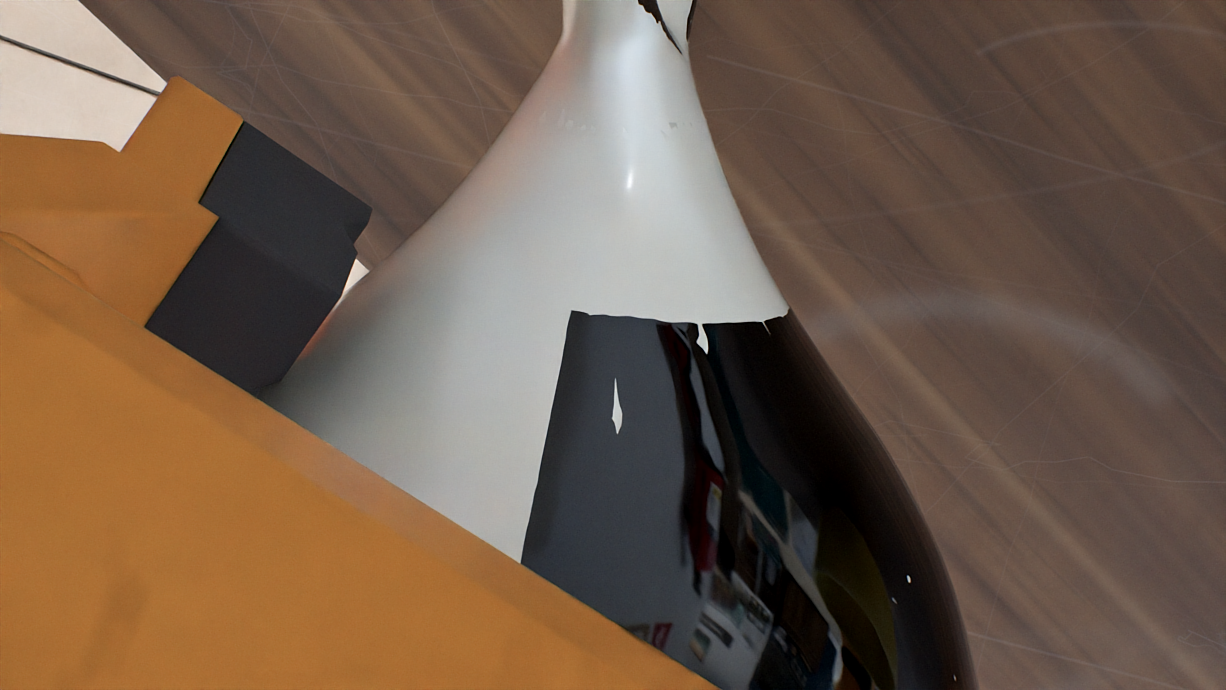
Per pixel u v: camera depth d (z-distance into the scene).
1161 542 0.292
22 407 0.074
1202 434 0.281
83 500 0.072
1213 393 0.278
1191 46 0.252
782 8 0.256
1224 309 0.271
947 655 0.136
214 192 0.119
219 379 0.085
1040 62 0.256
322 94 0.271
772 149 0.267
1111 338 0.275
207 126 0.125
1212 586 0.295
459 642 0.079
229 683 0.069
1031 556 0.296
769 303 0.139
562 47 0.133
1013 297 0.274
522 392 0.127
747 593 0.124
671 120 0.135
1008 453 0.287
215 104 0.128
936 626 0.136
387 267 0.140
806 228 0.272
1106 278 0.270
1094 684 0.307
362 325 0.135
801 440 0.132
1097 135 0.260
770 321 0.137
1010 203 0.266
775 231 0.273
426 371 0.129
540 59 0.264
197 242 0.117
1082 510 0.291
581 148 0.132
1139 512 0.289
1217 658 0.301
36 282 0.082
